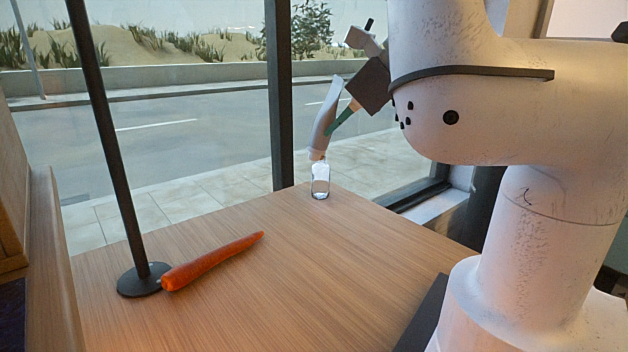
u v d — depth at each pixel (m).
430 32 0.166
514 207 0.230
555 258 0.217
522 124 0.168
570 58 0.170
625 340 0.236
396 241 0.530
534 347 0.230
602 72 0.168
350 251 0.503
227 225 0.566
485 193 1.160
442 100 0.169
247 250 0.500
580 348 0.229
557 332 0.238
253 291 0.418
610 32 1.403
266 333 0.358
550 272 0.222
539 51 0.171
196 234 0.538
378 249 0.509
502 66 0.162
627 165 0.186
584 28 1.469
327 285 0.431
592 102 0.168
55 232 0.272
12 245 0.218
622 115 0.172
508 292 0.245
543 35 1.600
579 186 0.199
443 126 0.174
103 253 0.484
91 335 0.349
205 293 0.413
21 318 0.182
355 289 0.425
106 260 0.469
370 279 0.444
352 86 0.454
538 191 0.214
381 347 0.344
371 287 0.429
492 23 1.445
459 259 0.488
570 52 0.172
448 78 0.164
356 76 0.447
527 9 1.514
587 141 0.179
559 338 0.236
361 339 0.353
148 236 0.529
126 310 0.383
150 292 0.407
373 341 0.351
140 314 0.378
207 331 0.359
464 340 0.266
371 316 0.383
